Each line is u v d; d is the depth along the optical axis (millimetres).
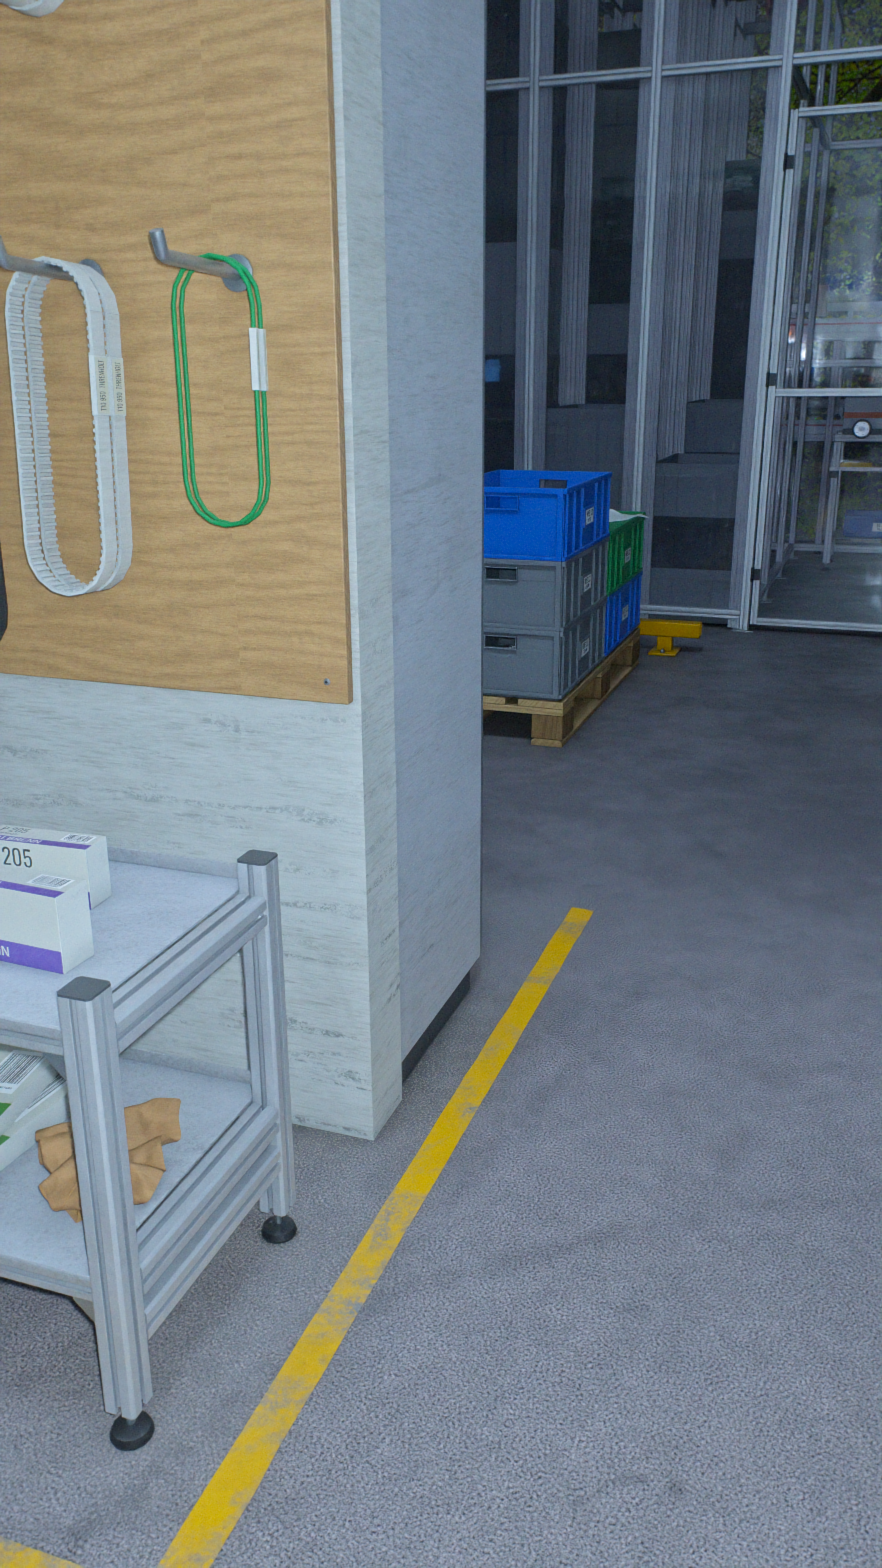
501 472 4258
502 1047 2180
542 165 5212
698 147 5648
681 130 5650
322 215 1484
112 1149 1264
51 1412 1435
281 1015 1609
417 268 1732
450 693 2057
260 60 1453
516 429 5595
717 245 6418
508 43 5169
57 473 1721
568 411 5540
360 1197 1794
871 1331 1543
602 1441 1389
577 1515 1302
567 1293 1607
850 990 2370
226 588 1686
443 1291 1612
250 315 1554
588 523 3908
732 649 5153
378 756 1774
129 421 1658
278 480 1611
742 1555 1259
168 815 1864
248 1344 1529
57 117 1560
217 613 1703
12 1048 1653
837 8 6141
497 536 3735
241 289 1543
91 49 1518
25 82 1560
